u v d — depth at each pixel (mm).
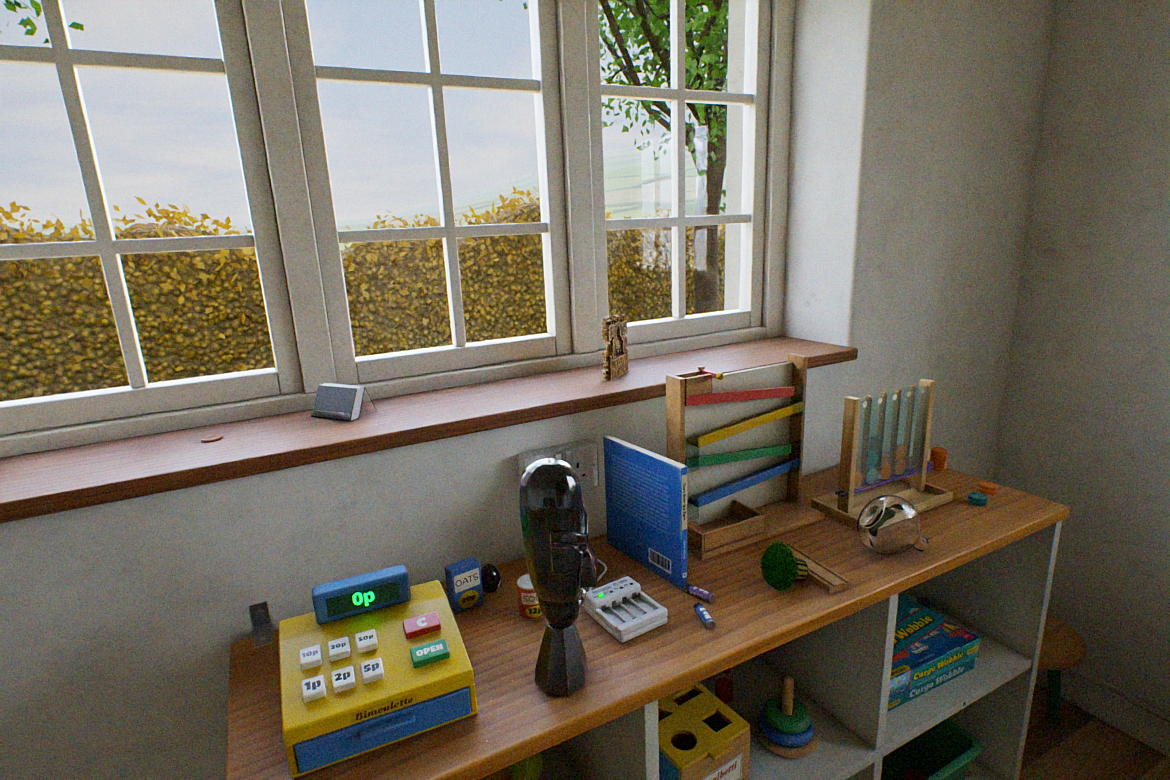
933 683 1247
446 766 698
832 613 947
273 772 701
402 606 835
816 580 1007
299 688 718
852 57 1334
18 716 846
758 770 1086
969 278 1608
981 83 1475
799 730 1106
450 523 1080
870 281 1440
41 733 863
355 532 1007
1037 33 1531
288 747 676
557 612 785
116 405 1016
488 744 726
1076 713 1715
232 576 935
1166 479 1494
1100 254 1540
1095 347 1579
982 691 1250
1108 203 1510
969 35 1422
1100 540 1636
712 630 909
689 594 1000
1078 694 1728
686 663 844
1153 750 1588
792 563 976
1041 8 1519
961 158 1497
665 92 1364
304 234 1073
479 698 798
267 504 936
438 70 1142
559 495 741
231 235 1049
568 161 1266
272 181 1036
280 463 909
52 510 795
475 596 989
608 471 1126
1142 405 1512
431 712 735
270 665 879
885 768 1459
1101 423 1593
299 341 1104
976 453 1792
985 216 1586
